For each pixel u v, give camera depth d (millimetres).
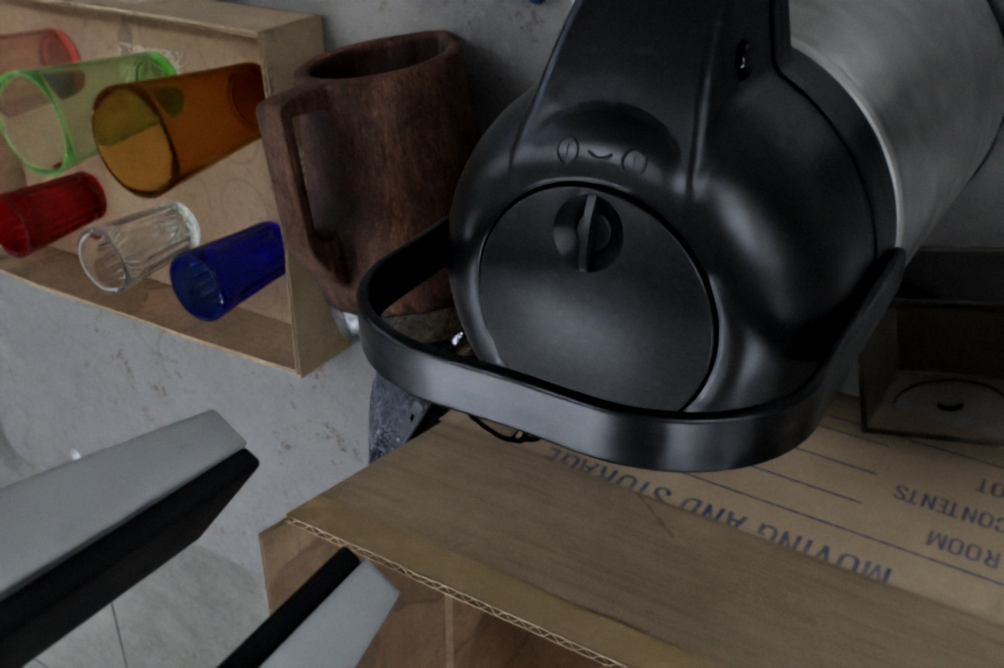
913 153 376
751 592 482
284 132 592
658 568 493
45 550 63
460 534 505
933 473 576
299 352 818
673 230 304
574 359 334
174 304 937
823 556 516
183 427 81
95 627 3122
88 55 895
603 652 429
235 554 1111
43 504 66
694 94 298
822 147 321
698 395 323
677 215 301
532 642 832
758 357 309
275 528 546
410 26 710
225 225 892
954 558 515
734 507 550
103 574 67
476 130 668
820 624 463
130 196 946
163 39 838
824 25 379
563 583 474
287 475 1002
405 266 366
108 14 860
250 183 854
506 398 295
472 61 695
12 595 61
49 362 1153
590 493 554
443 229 381
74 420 1176
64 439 1207
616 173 306
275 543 546
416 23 706
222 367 985
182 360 1015
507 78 686
